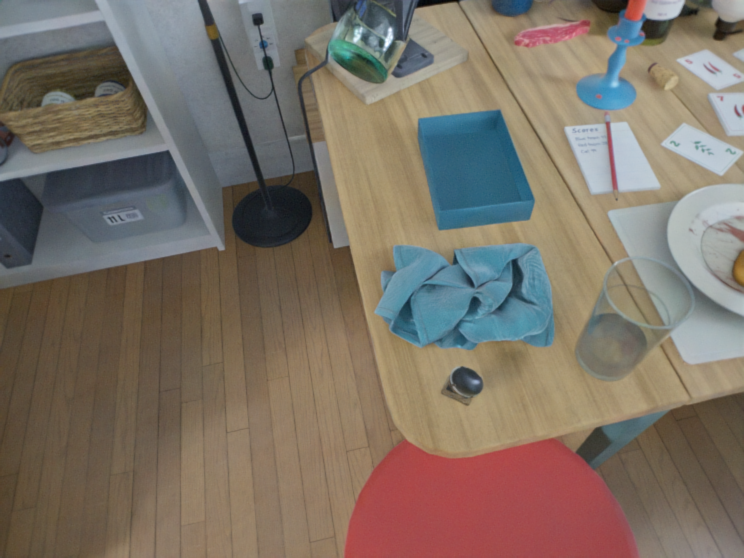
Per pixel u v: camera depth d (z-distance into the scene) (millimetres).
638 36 702
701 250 596
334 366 1373
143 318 1487
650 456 1202
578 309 576
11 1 1027
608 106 759
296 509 1176
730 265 582
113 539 1158
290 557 1121
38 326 1490
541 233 639
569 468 763
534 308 534
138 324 1477
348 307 1474
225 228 1666
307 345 1412
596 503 735
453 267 577
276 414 1305
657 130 733
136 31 1131
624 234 624
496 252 580
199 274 1567
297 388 1342
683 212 613
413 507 746
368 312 588
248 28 1326
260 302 1499
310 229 1646
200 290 1534
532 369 538
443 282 545
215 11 1309
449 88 811
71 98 1277
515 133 744
